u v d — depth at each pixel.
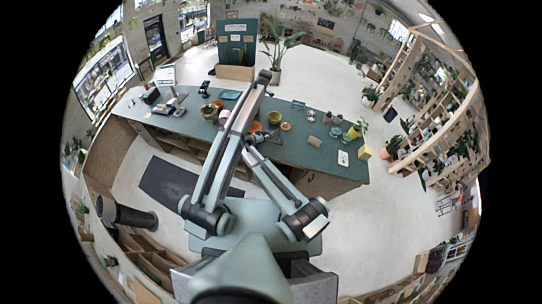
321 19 4.679
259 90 0.497
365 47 5.151
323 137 1.040
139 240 0.783
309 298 0.180
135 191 1.278
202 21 4.047
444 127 0.771
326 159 0.939
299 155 0.926
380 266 1.159
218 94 1.162
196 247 0.402
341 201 1.702
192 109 1.031
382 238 1.419
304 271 0.291
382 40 4.200
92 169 0.604
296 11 4.582
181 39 3.696
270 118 1.038
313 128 1.074
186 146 1.258
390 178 2.010
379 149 2.339
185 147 1.250
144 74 2.842
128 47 1.318
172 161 1.659
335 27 4.869
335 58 5.157
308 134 1.033
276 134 0.991
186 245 1.149
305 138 1.008
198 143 1.162
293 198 0.400
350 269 1.189
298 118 1.108
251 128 0.978
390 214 1.636
